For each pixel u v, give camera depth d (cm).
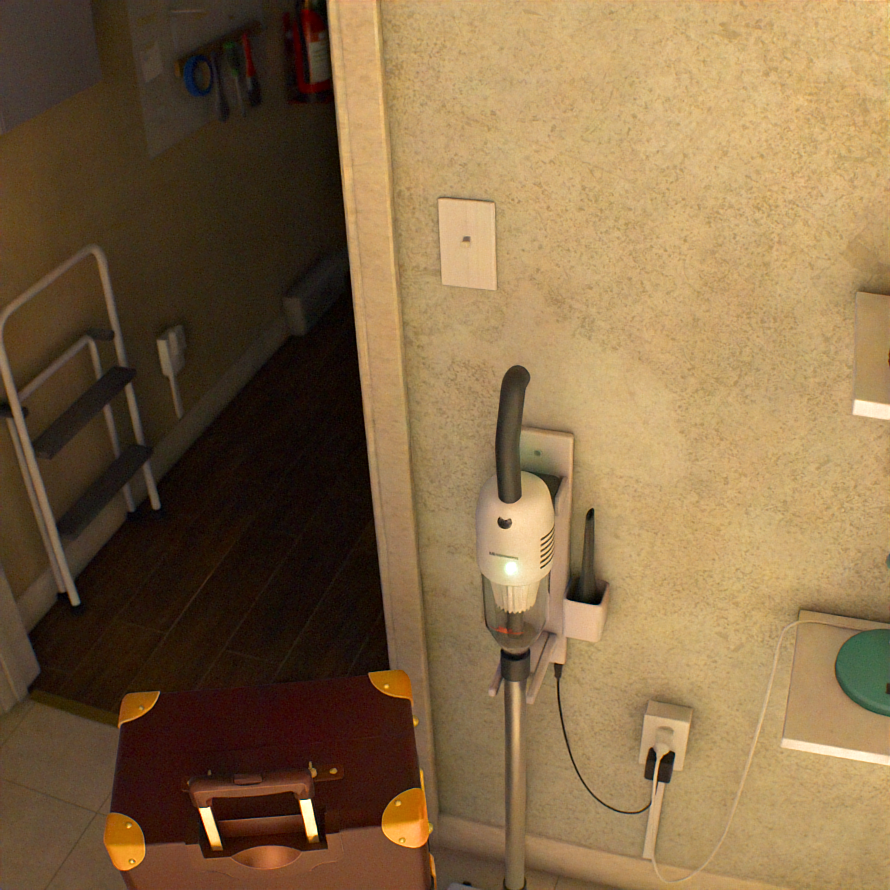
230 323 335.1
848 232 116.1
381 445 153.6
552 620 161.1
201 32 289.9
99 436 277.7
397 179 131.3
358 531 284.7
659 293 128.3
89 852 204.3
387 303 139.7
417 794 128.2
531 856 196.5
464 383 144.7
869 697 130.4
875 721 129.0
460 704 180.4
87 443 273.0
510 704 155.3
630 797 180.0
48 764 223.2
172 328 301.4
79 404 252.6
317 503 295.3
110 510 285.4
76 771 221.6
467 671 175.3
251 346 349.6
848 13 103.0
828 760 160.7
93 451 276.1
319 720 138.9
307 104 359.3
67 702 237.8
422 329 142.2
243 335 344.4
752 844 177.2
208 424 329.3
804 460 133.9
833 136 110.8
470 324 139.4
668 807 178.4
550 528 135.8
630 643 160.5
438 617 170.6
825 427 130.4
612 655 163.0
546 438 143.5
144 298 287.7
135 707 141.2
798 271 120.7
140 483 297.6
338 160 390.4
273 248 354.1
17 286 237.1
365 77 123.4
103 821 210.7
